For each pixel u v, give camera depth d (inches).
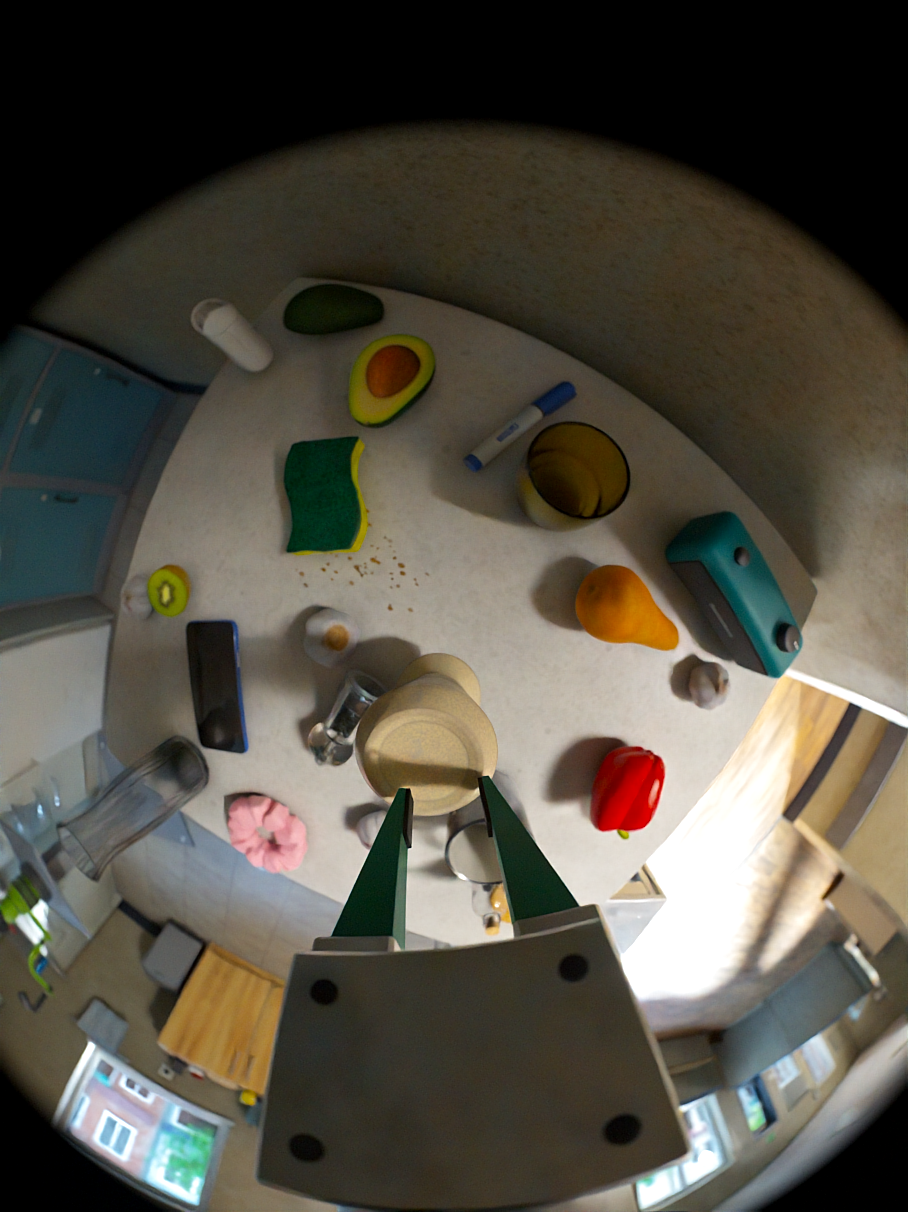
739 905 60.10
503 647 12.79
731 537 8.44
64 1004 24.73
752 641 9.90
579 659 12.90
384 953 2.49
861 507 5.56
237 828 14.17
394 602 12.29
